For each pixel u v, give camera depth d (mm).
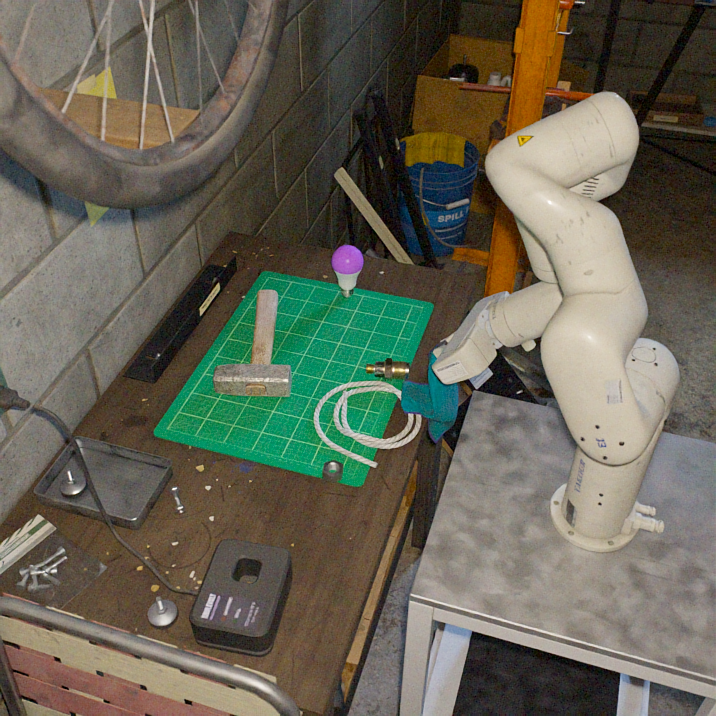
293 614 1108
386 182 2668
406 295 1633
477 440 1312
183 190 775
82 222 1274
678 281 3017
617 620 1076
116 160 675
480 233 3247
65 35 1136
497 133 2340
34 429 1258
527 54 2151
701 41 3592
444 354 1262
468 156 3063
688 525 1190
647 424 932
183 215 1587
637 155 3729
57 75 1138
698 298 2941
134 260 1443
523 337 1220
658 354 995
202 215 1671
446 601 1096
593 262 916
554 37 2057
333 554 1180
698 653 1042
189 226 1632
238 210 1837
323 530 1211
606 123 912
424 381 1449
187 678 1053
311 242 2397
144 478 1278
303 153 2173
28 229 1147
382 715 1816
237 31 1648
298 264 1710
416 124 3173
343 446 1329
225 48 1613
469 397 2343
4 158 1070
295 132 2083
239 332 1541
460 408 2315
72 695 1172
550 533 1179
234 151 1762
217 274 1677
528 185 901
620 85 3818
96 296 1349
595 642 1053
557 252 929
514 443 1308
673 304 2915
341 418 1376
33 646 1129
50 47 1111
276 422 1368
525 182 903
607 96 923
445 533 1178
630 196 3462
